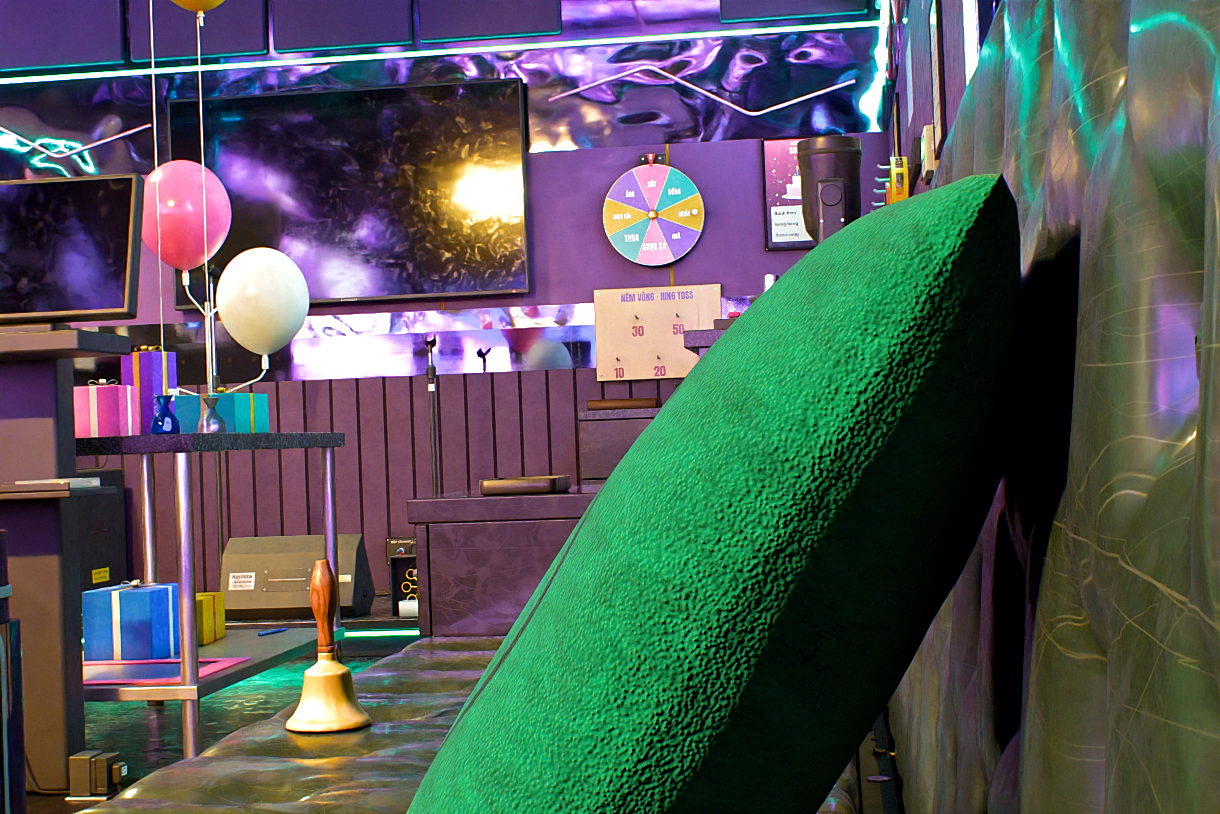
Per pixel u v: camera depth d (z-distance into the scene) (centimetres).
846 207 358.6
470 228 714.8
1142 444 44.1
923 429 58.6
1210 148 34.9
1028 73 75.0
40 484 348.2
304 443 467.3
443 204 716.3
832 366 58.6
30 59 743.3
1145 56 42.3
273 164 725.3
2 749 233.5
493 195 713.8
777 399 59.6
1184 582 36.8
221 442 404.6
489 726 64.3
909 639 65.2
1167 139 40.8
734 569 59.2
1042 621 58.5
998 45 91.4
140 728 464.0
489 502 252.9
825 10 702.3
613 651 60.6
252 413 451.8
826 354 58.9
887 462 58.6
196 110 729.7
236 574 625.4
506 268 712.7
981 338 58.4
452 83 716.6
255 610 620.5
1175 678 36.5
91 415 443.8
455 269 715.3
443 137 716.6
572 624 62.7
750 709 59.8
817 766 63.3
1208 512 32.9
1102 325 47.7
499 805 61.6
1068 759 54.3
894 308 57.8
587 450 671.6
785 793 62.5
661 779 59.8
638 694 59.9
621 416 669.2
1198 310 42.6
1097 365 48.2
